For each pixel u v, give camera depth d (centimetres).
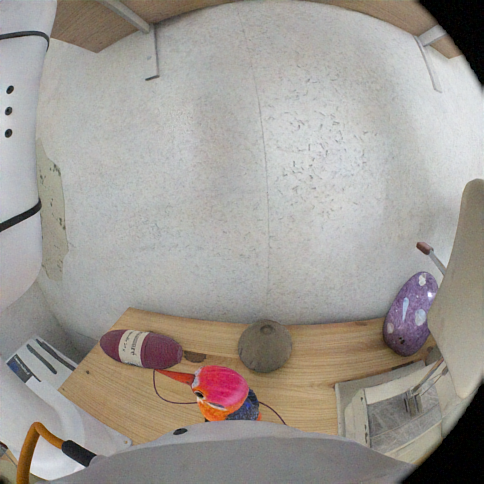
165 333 32.7
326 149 21.6
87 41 18.6
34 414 6.7
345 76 16.2
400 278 23.0
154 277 38.5
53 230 44.9
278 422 14.8
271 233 28.4
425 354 11.8
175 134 27.1
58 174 37.1
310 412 14.7
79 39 17.1
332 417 12.7
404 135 15.7
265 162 25.0
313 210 25.2
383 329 19.9
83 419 11.3
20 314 52.3
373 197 21.3
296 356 23.7
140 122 27.8
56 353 42.7
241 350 23.1
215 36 19.2
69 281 51.4
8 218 8.2
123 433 14.4
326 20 12.4
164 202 31.7
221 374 10.3
